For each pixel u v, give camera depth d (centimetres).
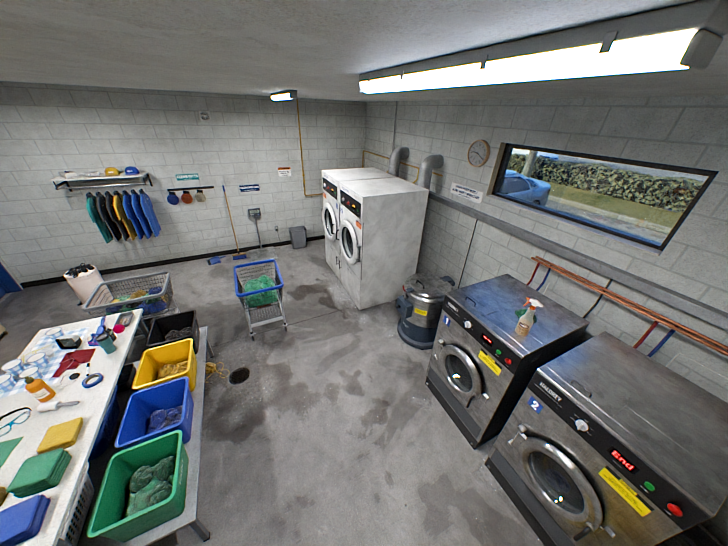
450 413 267.1
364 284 382.5
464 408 242.8
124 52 96.7
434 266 426.4
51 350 216.3
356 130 540.9
